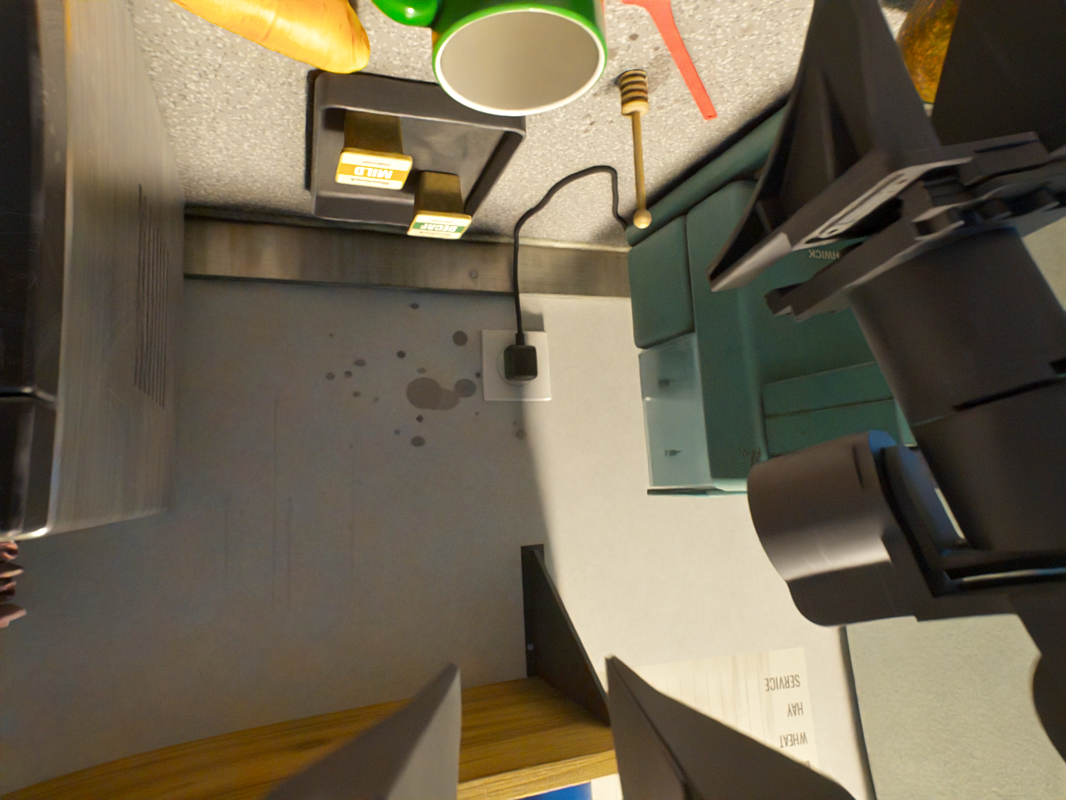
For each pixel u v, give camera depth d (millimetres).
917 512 256
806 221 243
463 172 615
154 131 452
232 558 656
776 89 519
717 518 853
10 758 586
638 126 481
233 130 536
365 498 707
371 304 744
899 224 236
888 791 815
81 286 273
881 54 223
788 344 568
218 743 608
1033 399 230
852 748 862
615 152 600
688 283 644
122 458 351
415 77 477
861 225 258
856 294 269
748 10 430
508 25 353
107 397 316
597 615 775
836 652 879
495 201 689
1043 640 216
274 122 527
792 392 517
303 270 709
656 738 115
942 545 260
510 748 548
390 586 702
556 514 778
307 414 701
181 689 626
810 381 500
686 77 488
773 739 826
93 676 607
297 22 357
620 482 814
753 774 100
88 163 287
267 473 679
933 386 246
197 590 642
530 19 353
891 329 256
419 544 719
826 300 273
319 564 682
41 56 239
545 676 715
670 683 792
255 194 650
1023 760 688
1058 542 225
